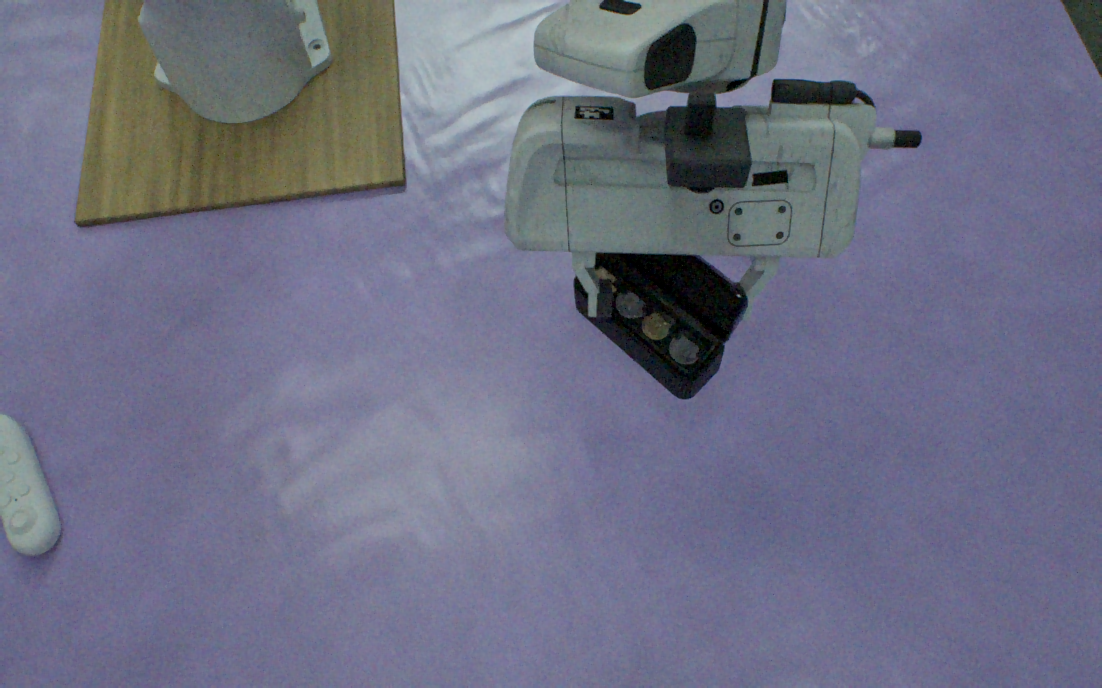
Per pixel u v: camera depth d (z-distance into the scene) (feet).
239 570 2.110
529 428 2.269
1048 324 2.402
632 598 2.081
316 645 2.034
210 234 2.530
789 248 1.451
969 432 2.264
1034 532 2.150
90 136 2.649
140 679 2.002
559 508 2.176
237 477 2.212
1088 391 2.315
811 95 1.346
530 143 1.329
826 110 1.363
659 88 1.139
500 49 2.842
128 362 2.352
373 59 2.784
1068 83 2.779
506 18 2.902
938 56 2.829
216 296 2.441
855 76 2.792
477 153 2.658
